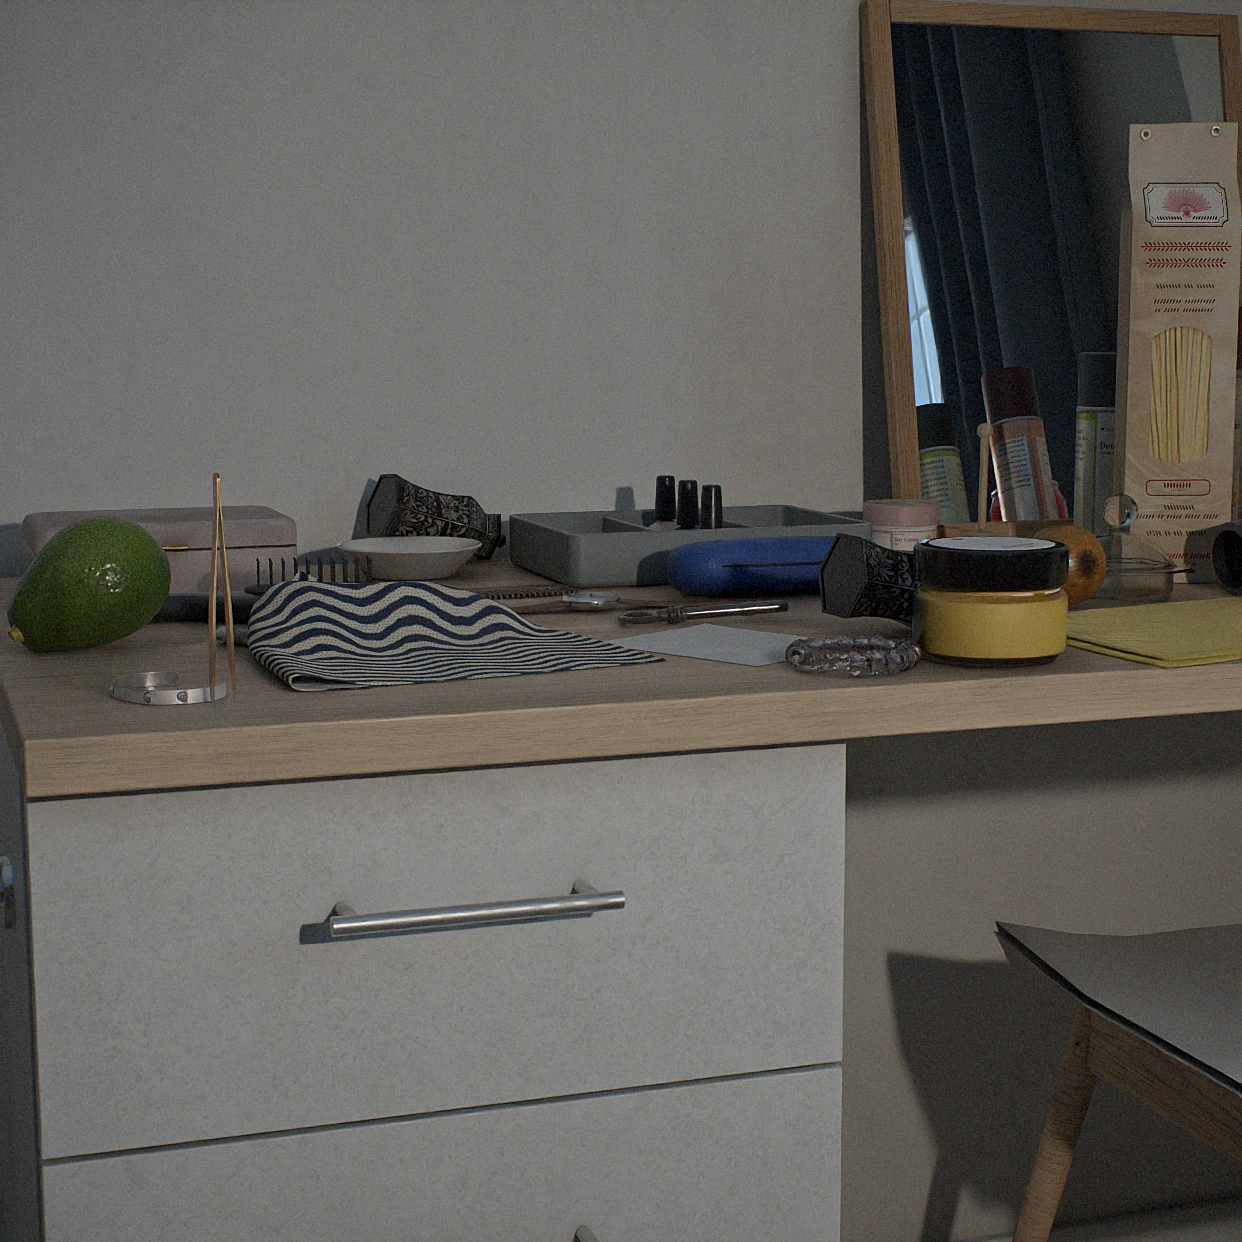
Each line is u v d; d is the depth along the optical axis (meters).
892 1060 1.980
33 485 1.669
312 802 1.107
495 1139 1.164
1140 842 2.035
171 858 1.088
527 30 1.746
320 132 1.704
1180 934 1.754
